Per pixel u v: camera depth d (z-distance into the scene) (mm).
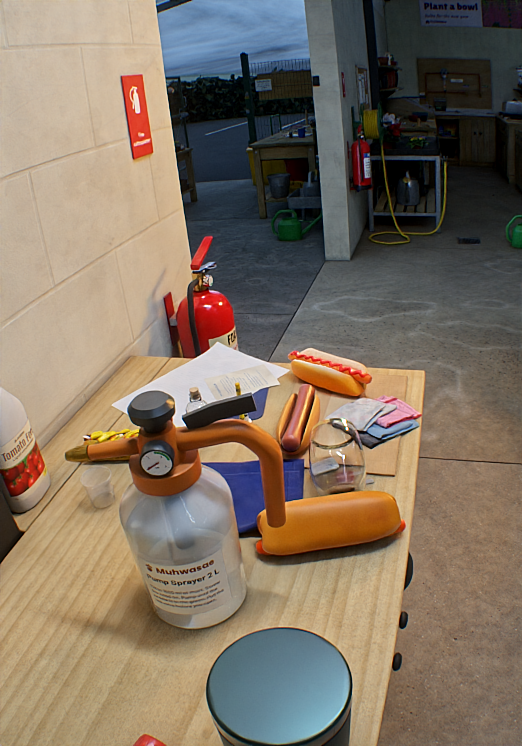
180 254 1486
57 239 979
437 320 3301
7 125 807
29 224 899
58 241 983
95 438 909
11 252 863
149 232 1313
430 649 1434
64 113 947
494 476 2043
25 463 803
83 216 1050
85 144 1026
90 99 1019
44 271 952
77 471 902
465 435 2292
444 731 1198
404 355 2959
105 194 1117
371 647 567
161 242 1377
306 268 4336
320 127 3941
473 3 7234
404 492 784
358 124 4372
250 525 736
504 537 1764
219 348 1241
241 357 1201
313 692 367
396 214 4960
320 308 3616
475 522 1849
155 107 1277
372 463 844
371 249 4630
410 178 5159
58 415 1020
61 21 883
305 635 414
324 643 405
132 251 1245
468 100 8094
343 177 4091
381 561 677
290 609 628
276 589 657
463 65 7814
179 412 1030
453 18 7471
